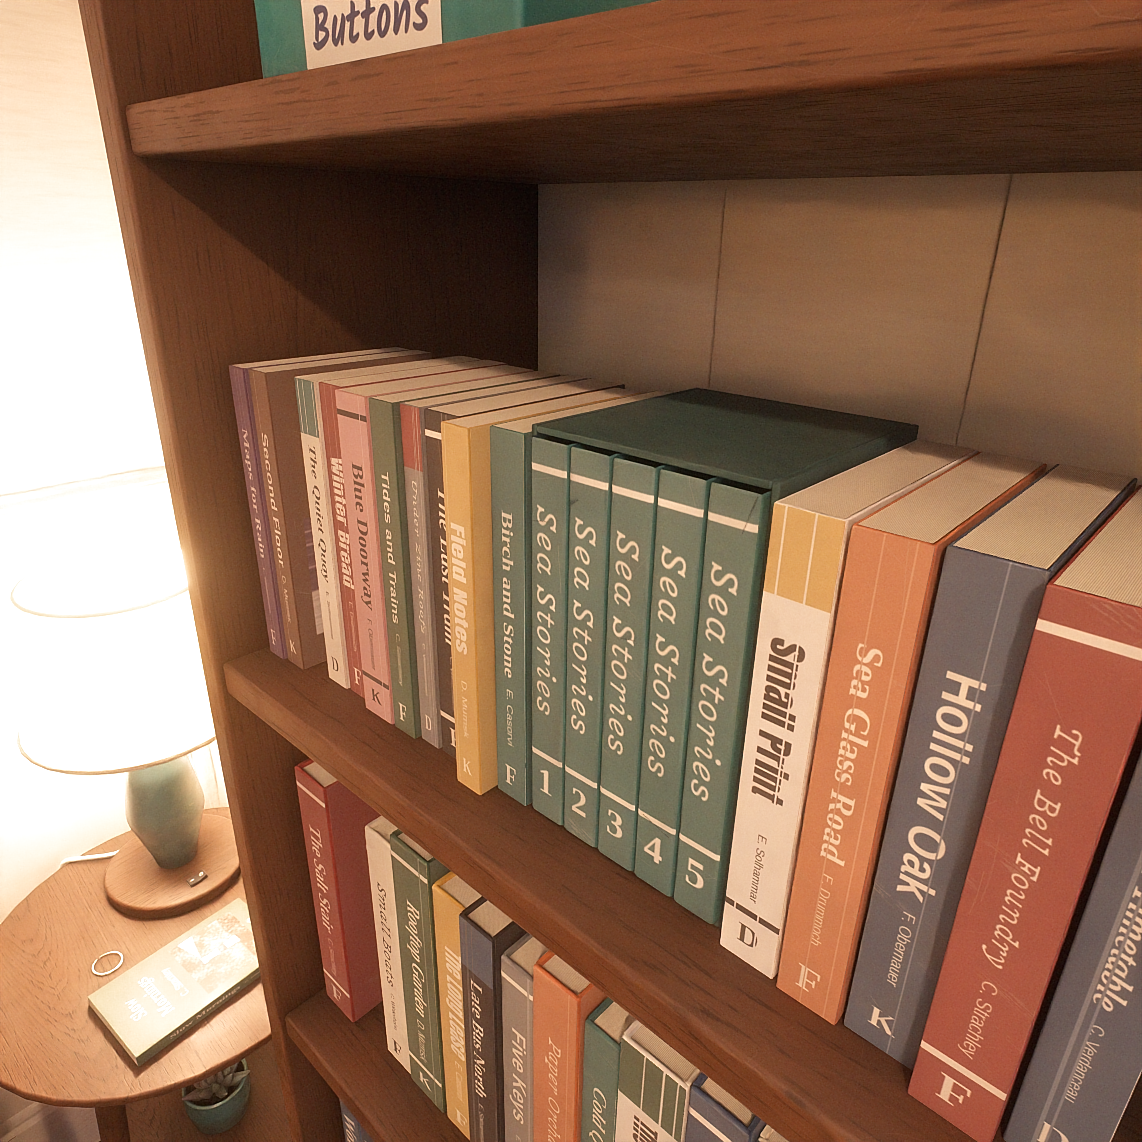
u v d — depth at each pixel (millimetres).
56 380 947
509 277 575
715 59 176
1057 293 377
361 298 492
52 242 907
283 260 450
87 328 956
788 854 269
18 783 1036
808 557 232
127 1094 781
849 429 305
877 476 262
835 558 227
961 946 225
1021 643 200
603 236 544
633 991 293
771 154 302
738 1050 266
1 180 858
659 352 539
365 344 503
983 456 288
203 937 936
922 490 248
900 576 213
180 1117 1094
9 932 954
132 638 826
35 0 838
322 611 458
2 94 839
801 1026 274
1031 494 247
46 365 935
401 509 372
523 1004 420
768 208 460
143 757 852
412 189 498
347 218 471
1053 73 139
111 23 362
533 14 271
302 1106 656
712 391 371
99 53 366
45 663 818
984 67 143
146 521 1069
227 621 486
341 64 262
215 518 462
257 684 468
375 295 499
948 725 219
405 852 473
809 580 234
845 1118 246
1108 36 130
